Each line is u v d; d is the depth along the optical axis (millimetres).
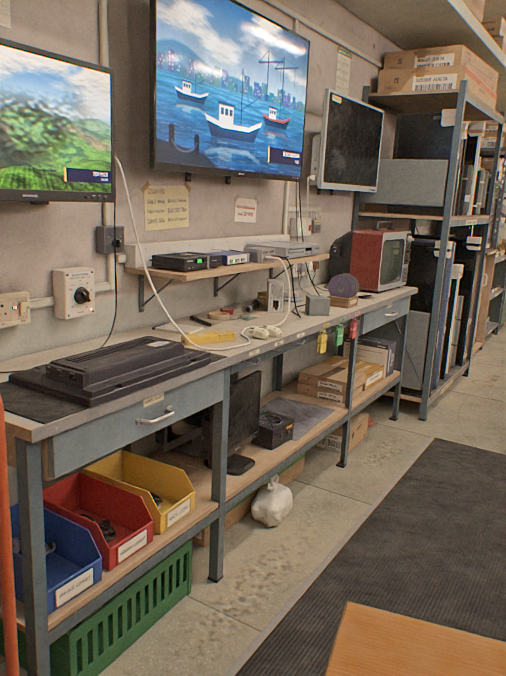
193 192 2212
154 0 1677
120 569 1552
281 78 2320
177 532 1734
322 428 2560
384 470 2858
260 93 2213
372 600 1928
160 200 2061
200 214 2270
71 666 1481
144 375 1428
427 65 3335
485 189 4159
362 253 3033
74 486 1795
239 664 1642
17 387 1400
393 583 2019
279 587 1973
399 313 3178
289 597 1927
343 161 2935
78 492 1814
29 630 1324
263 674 1614
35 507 1253
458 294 4177
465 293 4151
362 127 3065
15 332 1644
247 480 2062
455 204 3534
